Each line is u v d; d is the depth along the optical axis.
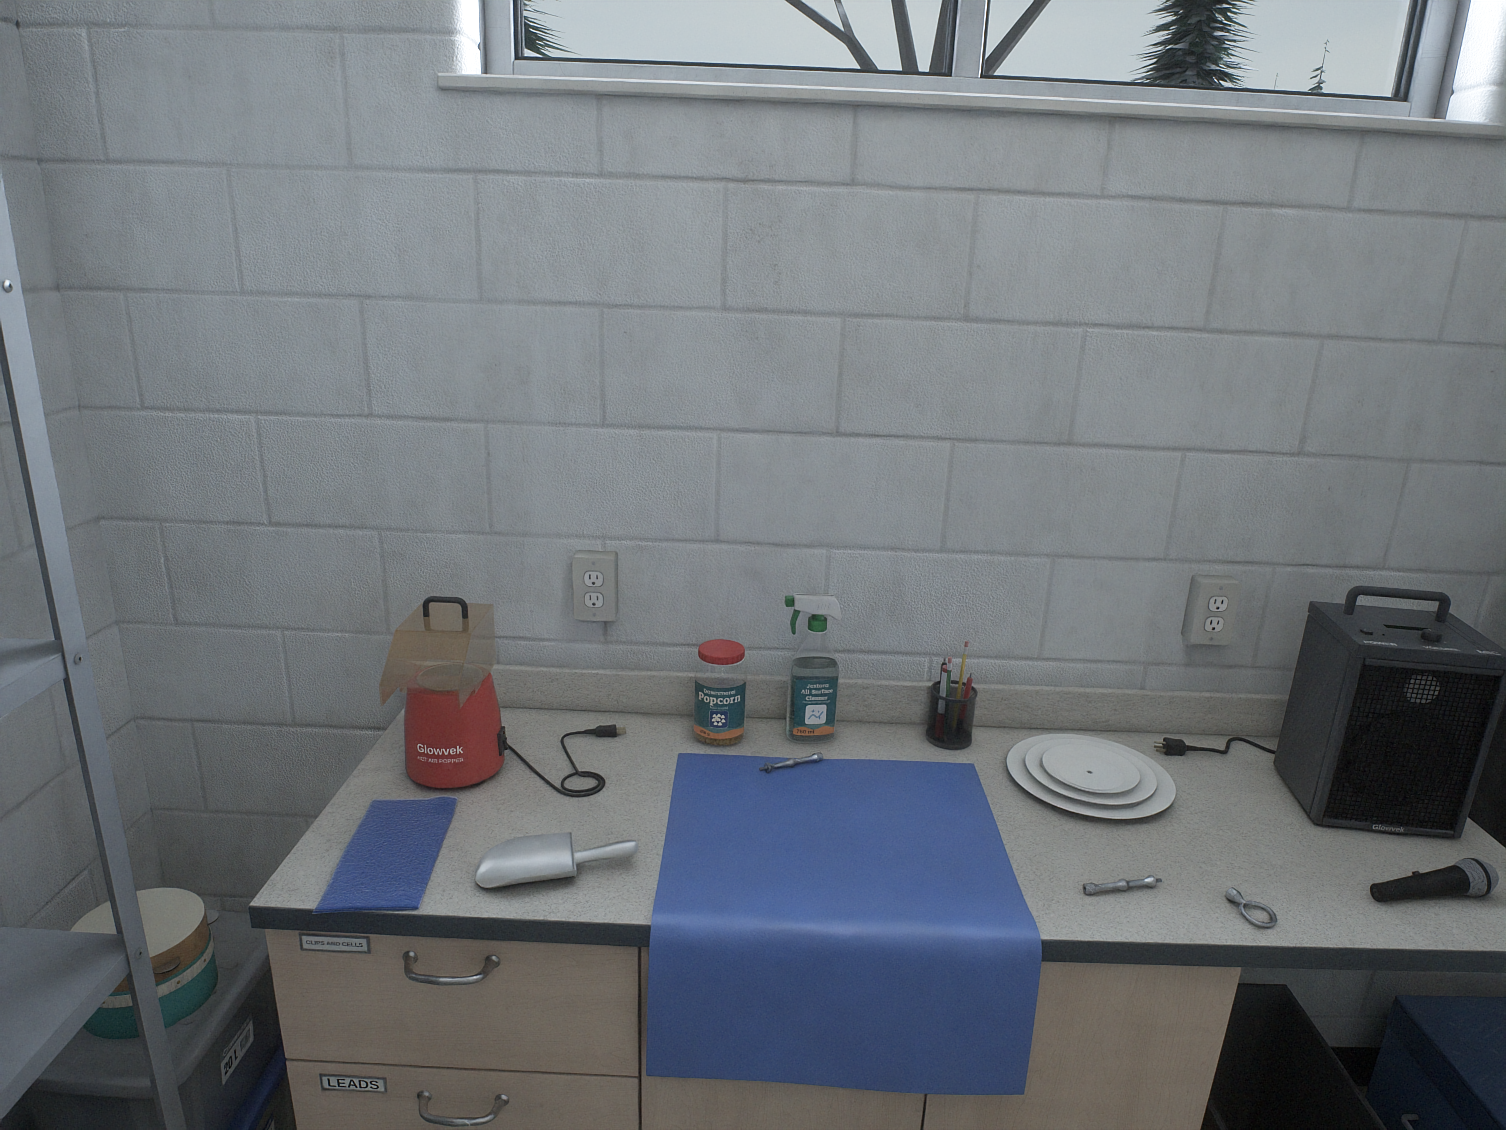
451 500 1.692
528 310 1.590
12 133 1.465
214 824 1.906
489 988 1.287
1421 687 1.411
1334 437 1.639
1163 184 1.517
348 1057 1.328
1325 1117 1.658
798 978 1.226
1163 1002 1.282
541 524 1.704
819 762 1.628
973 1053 1.249
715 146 1.508
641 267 1.567
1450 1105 1.679
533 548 1.718
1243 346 1.593
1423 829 1.464
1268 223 1.533
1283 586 1.724
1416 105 1.592
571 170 1.522
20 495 1.521
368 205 1.541
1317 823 1.487
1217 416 1.630
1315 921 1.272
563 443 1.658
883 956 1.217
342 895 1.242
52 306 1.572
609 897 1.271
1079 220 1.536
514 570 1.731
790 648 1.774
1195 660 1.770
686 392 1.629
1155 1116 1.344
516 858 1.321
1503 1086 1.632
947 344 1.599
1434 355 1.593
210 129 1.507
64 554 0.980
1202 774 1.636
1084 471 1.663
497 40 1.580
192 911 1.549
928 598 1.739
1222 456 1.652
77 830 1.682
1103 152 1.504
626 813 1.461
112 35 1.465
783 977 1.226
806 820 1.461
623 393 1.630
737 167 1.518
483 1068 1.330
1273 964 1.230
